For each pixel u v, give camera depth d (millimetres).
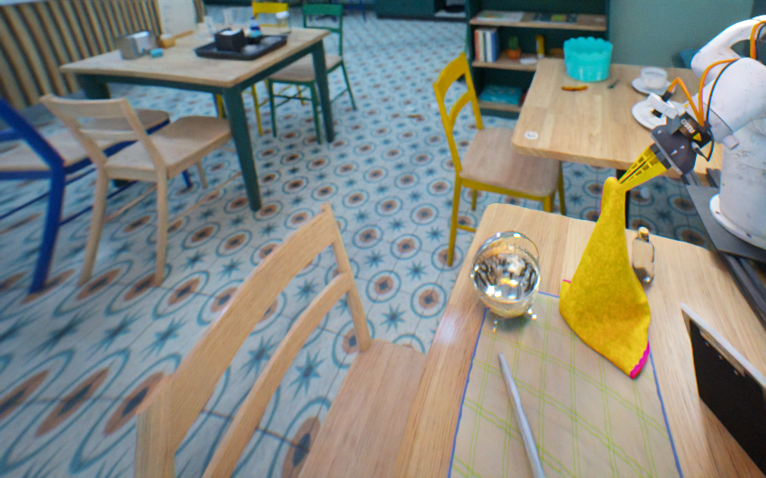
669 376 673
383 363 963
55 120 3328
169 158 1810
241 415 766
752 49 678
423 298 1584
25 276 2024
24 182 2647
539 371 667
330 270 1732
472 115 2874
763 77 618
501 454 604
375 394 920
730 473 619
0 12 3244
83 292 1863
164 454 675
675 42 2553
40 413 1567
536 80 1662
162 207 1756
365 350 988
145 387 1507
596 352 688
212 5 6952
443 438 617
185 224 2065
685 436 631
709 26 2465
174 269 1839
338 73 3765
